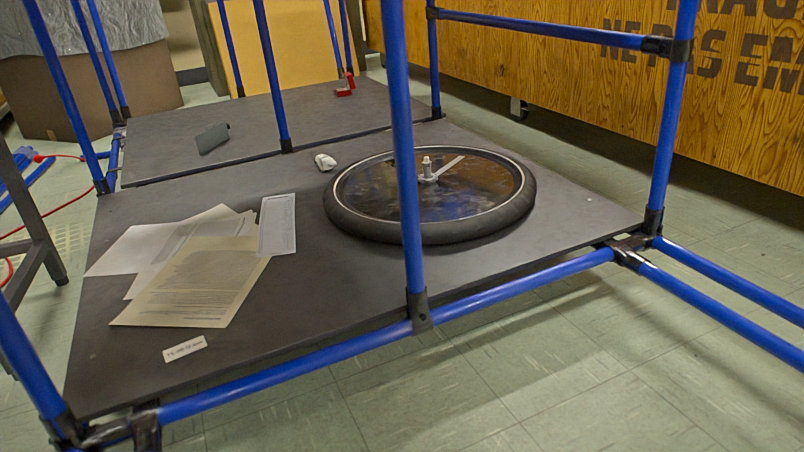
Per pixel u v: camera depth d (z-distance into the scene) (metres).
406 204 0.729
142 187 1.404
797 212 1.293
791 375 0.841
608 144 1.807
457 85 2.718
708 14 1.201
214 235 1.115
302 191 1.286
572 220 1.043
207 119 1.963
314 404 0.877
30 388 0.611
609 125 1.581
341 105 1.971
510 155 1.378
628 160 1.670
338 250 1.018
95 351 0.807
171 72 2.736
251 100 2.168
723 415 0.785
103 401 0.711
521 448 0.767
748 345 0.908
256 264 0.996
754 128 1.174
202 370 0.749
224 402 0.736
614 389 0.849
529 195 1.077
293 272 0.961
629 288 1.082
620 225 1.009
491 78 2.099
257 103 2.113
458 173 1.213
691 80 1.287
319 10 2.851
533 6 1.749
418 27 2.561
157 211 1.256
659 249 0.983
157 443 0.666
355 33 3.118
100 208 1.302
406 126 0.676
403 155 0.694
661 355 0.906
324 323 0.821
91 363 0.783
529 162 1.326
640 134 1.480
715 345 0.915
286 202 1.235
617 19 1.444
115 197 1.358
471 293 1.115
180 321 0.855
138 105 2.579
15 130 2.698
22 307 1.215
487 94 2.513
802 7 1.022
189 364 0.763
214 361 0.764
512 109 2.098
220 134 1.680
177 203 1.288
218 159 1.551
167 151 1.662
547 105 1.824
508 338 0.980
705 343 0.922
